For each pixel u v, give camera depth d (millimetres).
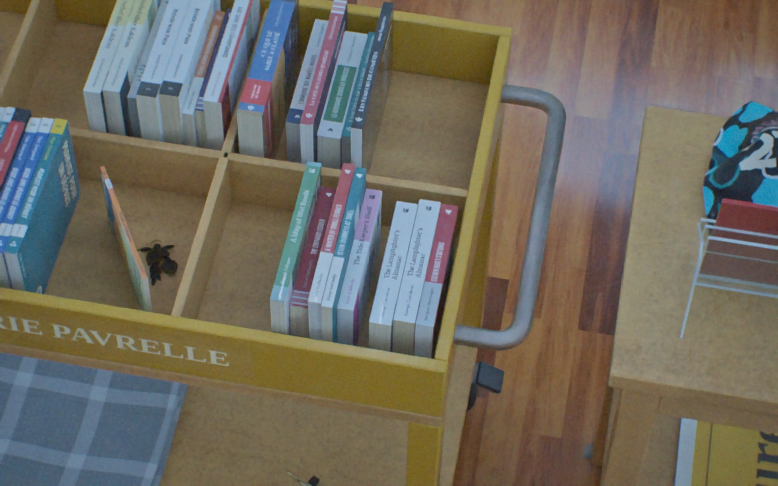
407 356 2095
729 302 2197
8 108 2252
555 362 3099
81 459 2738
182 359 2165
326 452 2772
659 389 2140
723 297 2201
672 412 2222
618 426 2255
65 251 2299
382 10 2355
